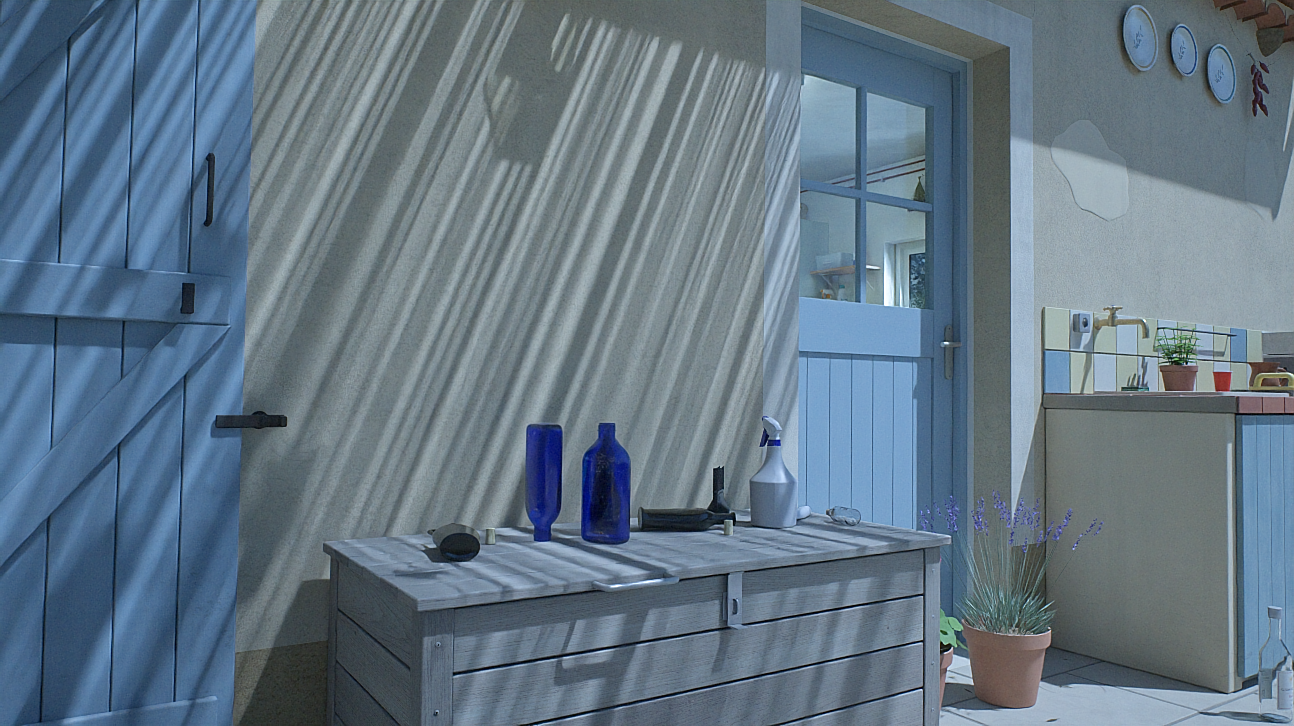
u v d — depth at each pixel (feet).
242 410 5.544
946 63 10.312
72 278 4.850
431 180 6.259
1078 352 10.635
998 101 10.146
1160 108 11.865
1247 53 13.347
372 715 4.885
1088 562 9.707
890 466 9.818
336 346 5.870
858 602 5.867
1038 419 10.153
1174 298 11.932
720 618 5.234
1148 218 11.614
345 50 5.951
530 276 6.664
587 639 4.740
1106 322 10.676
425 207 6.229
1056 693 8.483
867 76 9.740
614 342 7.054
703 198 7.581
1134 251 11.399
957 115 10.457
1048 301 10.322
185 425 5.198
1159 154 11.816
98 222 4.982
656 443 7.250
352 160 5.959
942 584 10.205
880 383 9.765
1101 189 10.992
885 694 5.987
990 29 9.849
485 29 6.515
